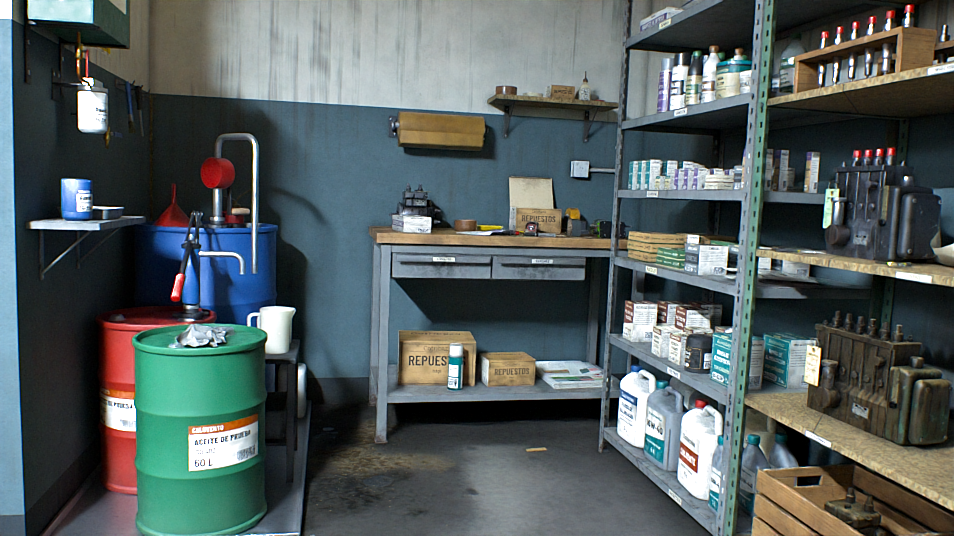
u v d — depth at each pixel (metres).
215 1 3.151
